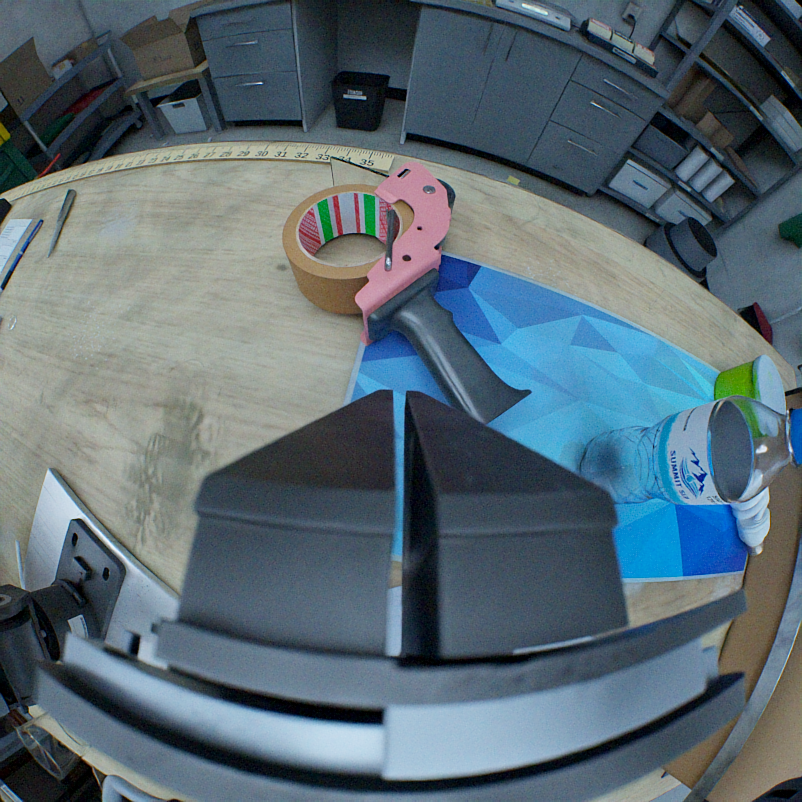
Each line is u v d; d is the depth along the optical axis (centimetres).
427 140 143.9
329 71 125.9
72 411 23.3
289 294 27.2
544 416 26.7
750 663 17.4
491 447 5.9
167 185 28.7
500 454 5.6
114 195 28.1
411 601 6.3
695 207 119.9
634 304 30.7
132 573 20.5
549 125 107.6
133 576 20.5
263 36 76.9
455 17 65.4
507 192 31.8
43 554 19.1
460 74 94.2
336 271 21.5
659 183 120.6
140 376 24.7
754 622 20.4
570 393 27.4
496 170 146.2
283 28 73.8
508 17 58.4
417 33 77.3
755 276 99.4
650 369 28.9
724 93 57.0
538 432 26.4
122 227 27.3
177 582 21.9
